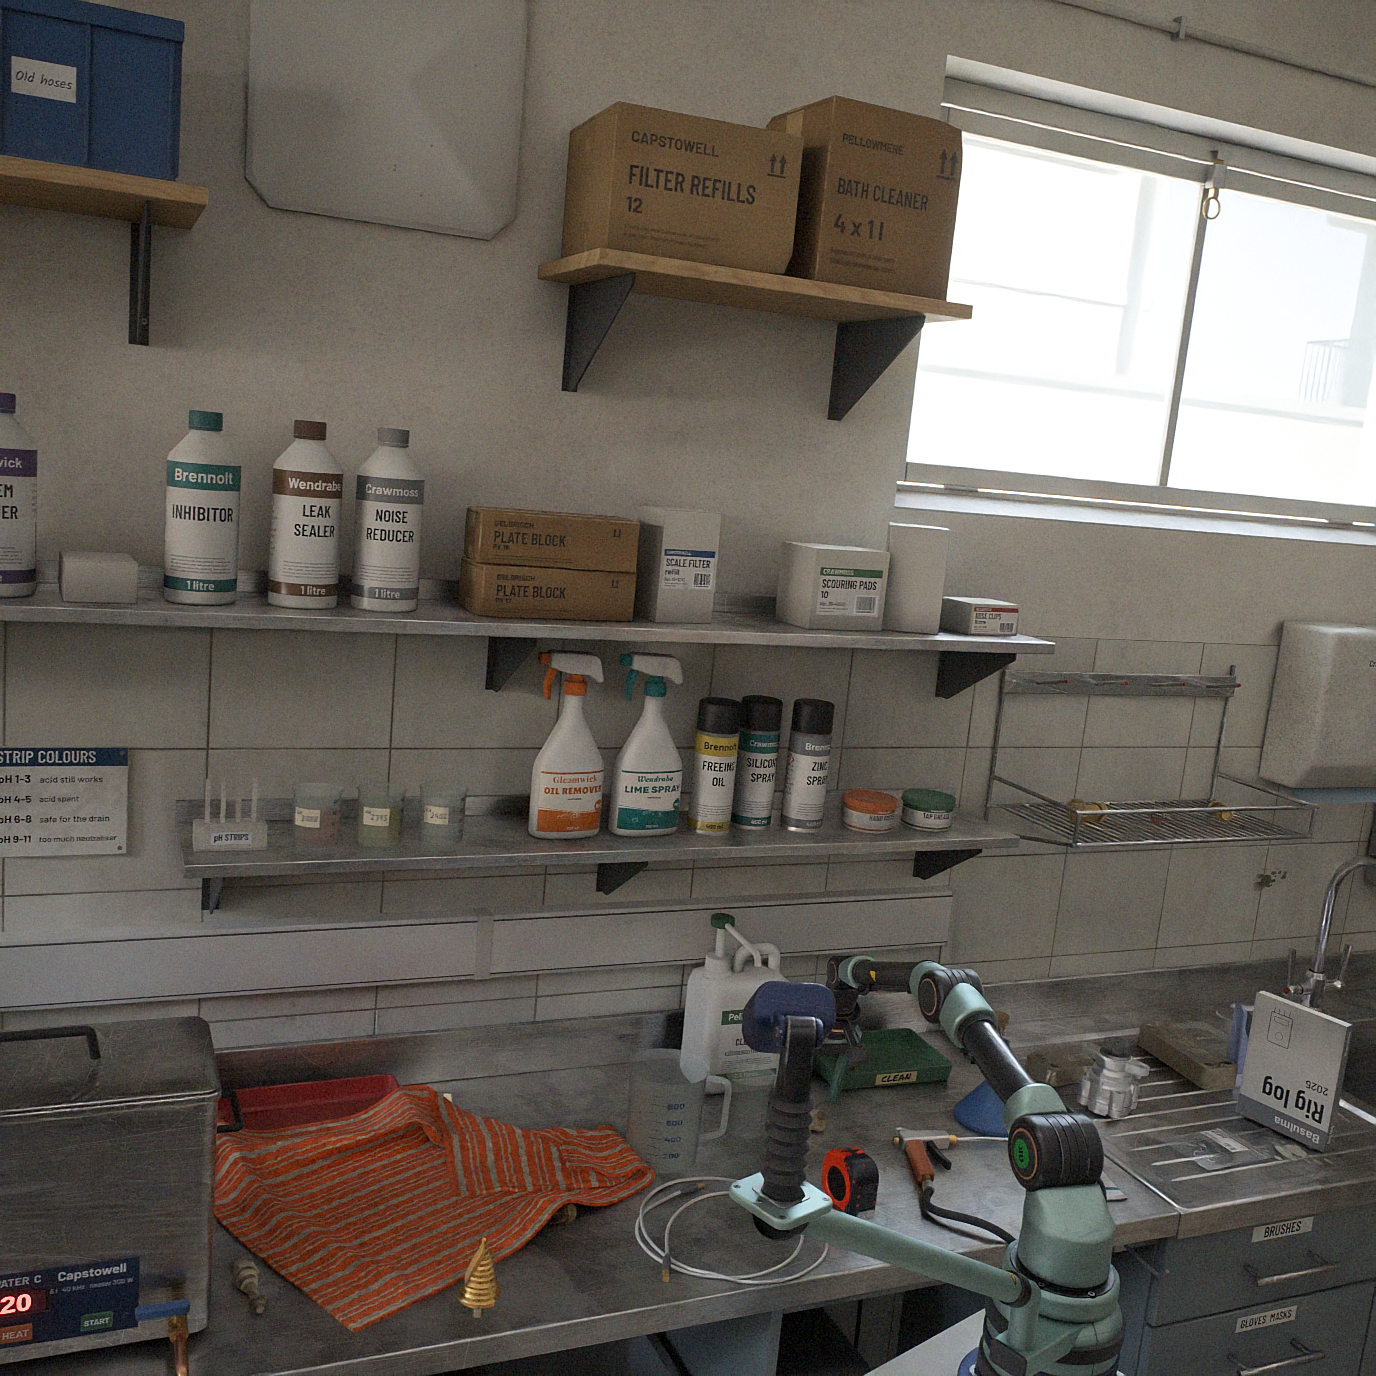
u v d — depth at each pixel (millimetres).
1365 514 2805
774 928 2267
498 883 2095
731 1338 1828
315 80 1758
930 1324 2490
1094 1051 2235
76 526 1773
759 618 2106
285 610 1718
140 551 1809
